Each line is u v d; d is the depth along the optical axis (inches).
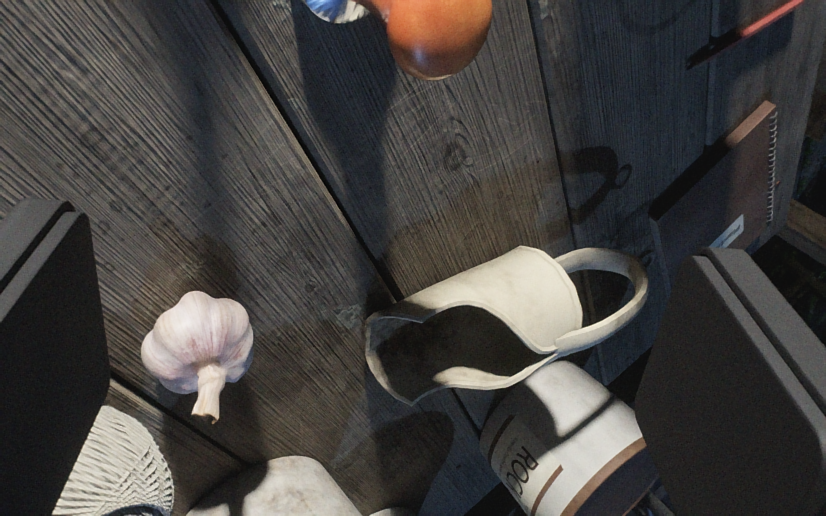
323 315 18.14
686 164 25.10
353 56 14.11
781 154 29.55
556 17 16.89
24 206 3.47
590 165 21.48
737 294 3.55
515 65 17.01
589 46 18.23
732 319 3.43
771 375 3.09
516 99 17.74
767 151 27.27
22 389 3.04
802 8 23.54
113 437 14.33
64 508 13.33
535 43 17.35
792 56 25.09
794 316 3.37
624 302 28.85
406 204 17.59
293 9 12.76
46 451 3.34
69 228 3.44
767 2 22.04
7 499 2.97
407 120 15.97
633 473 26.11
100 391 4.05
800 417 2.88
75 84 11.27
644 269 21.97
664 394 4.09
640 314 30.58
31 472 3.19
